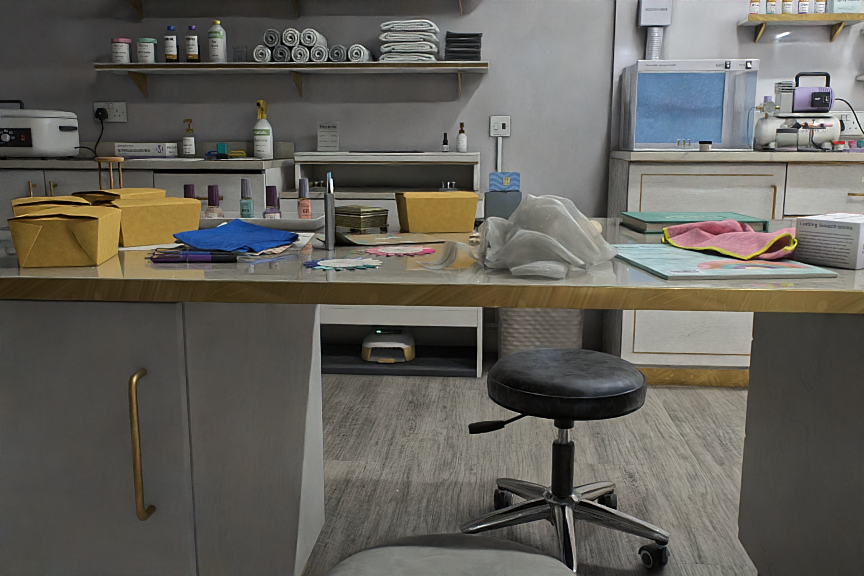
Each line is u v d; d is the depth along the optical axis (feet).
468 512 6.721
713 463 7.752
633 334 9.914
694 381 10.209
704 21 10.753
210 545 3.553
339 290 3.021
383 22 11.146
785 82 10.157
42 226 3.297
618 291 2.940
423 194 4.609
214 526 3.600
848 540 3.974
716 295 2.915
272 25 11.270
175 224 4.078
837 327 4.138
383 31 10.658
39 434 3.302
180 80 11.506
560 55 11.042
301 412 5.199
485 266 3.389
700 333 9.850
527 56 11.078
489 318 11.777
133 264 3.424
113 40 10.910
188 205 4.098
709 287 2.924
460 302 2.993
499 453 7.988
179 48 11.427
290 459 4.935
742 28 10.732
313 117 11.454
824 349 4.296
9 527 3.390
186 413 3.276
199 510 3.412
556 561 3.115
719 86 10.584
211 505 3.557
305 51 10.577
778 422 4.971
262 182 10.063
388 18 11.131
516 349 10.514
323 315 10.541
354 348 11.616
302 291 3.033
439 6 11.050
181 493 3.300
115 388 3.240
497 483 6.646
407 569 3.019
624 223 5.031
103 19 11.437
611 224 5.093
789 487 4.771
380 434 8.497
